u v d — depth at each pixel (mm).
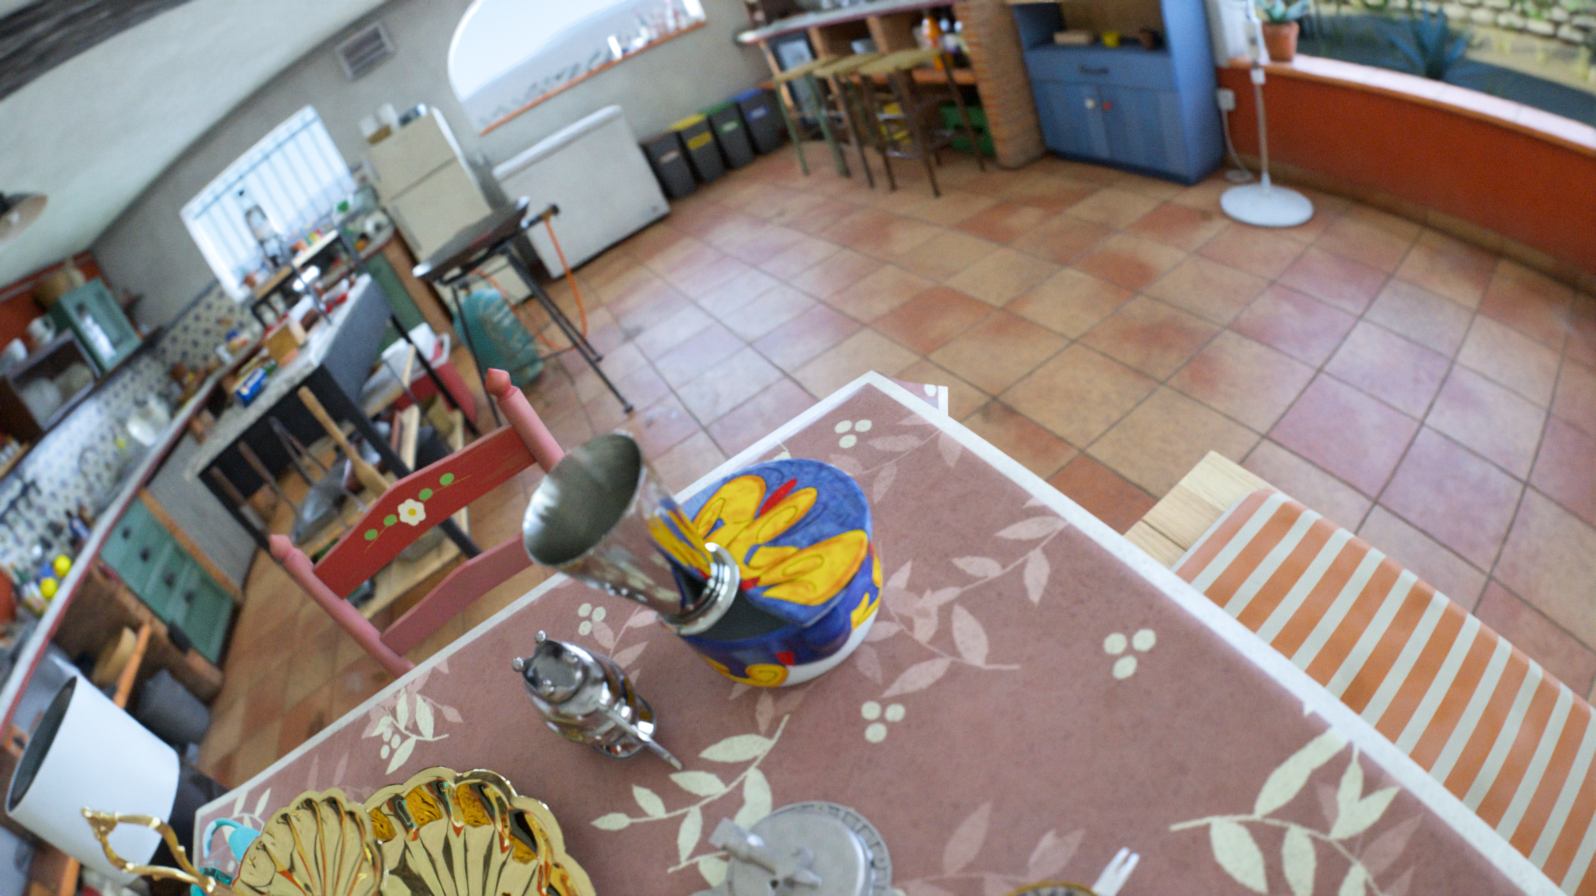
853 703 407
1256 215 1891
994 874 292
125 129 1808
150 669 1865
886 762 368
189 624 2097
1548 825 240
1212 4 1806
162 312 3209
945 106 3163
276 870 292
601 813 401
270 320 3407
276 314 2174
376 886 271
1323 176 1847
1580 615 593
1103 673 353
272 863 295
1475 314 1187
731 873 325
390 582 1864
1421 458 1026
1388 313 1351
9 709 886
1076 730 336
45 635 1177
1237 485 735
